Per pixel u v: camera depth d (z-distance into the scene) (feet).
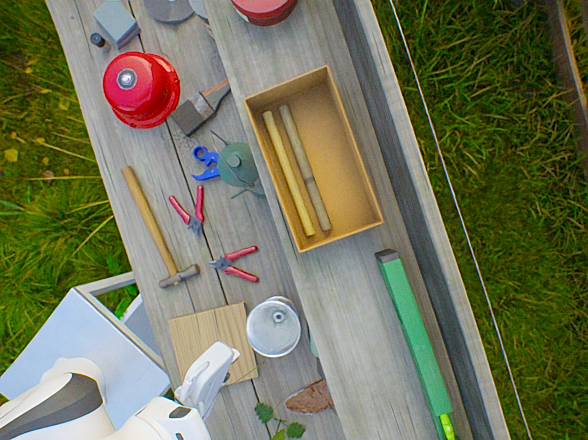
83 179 5.643
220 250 2.805
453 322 1.221
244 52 1.561
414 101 5.242
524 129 5.193
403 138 1.146
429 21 5.225
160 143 2.813
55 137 5.684
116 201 2.852
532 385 5.218
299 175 1.549
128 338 3.215
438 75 5.225
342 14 1.361
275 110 1.549
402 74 5.237
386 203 1.537
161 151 2.815
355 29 1.247
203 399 1.926
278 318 2.788
